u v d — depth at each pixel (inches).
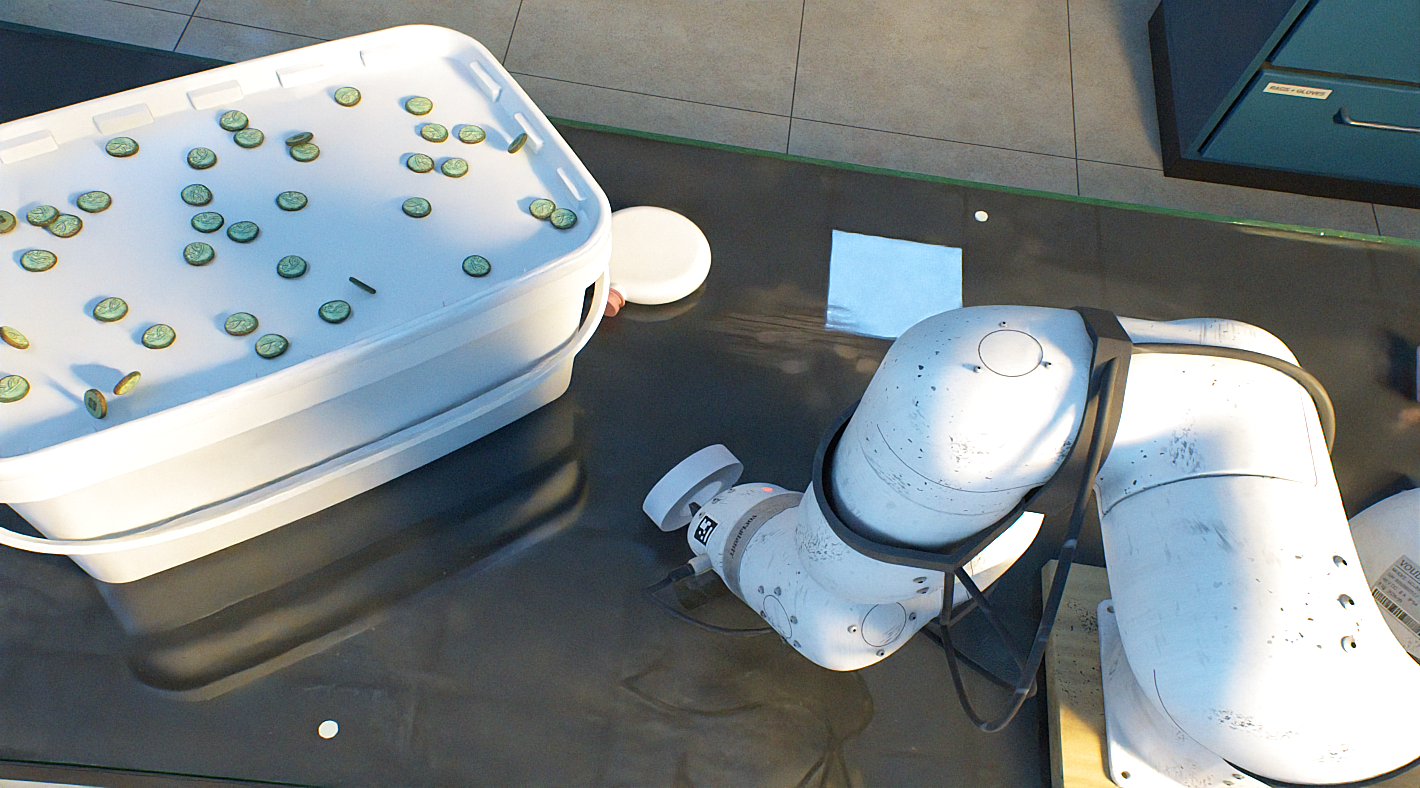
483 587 31.83
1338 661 15.61
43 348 25.56
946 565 19.99
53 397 24.96
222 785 28.55
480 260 27.96
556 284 28.01
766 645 31.86
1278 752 16.31
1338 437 37.94
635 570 32.60
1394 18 83.48
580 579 32.27
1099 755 30.22
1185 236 42.02
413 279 27.65
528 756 29.58
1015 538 22.49
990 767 30.82
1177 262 41.30
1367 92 89.03
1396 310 41.16
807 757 30.37
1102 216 42.12
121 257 27.03
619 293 36.22
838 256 39.72
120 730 28.95
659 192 40.35
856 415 19.94
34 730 28.77
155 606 30.62
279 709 29.56
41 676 29.44
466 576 31.94
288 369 25.13
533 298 27.86
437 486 33.30
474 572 32.03
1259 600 15.82
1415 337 40.58
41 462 23.53
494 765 29.38
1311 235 42.69
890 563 20.79
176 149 28.90
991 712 31.61
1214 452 17.04
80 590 30.65
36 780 29.45
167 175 28.44
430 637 30.93
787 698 31.14
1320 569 16.09
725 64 102.18
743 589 26.92
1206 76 95.31
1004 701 31.82
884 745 30.78
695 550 29.10
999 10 110.19
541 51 100.32
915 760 30.67
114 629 30.21
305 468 29.63
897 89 102.97
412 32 31.21
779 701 31.07
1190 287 40.73
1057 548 34.56
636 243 37.24
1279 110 91.07
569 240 28.84
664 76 100.50
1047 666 31.88
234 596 30.97
